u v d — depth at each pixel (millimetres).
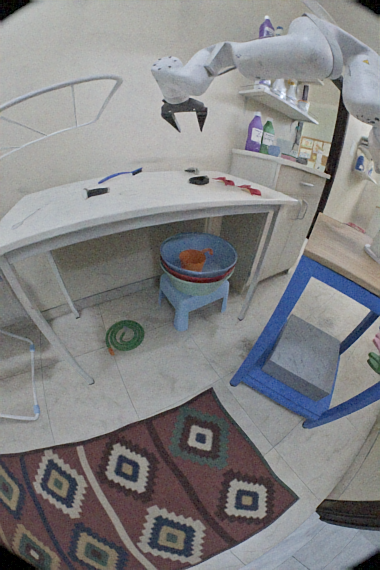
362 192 2500
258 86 610
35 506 207
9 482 234
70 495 318
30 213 359
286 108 748
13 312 713
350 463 431
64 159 566
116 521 282
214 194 502
